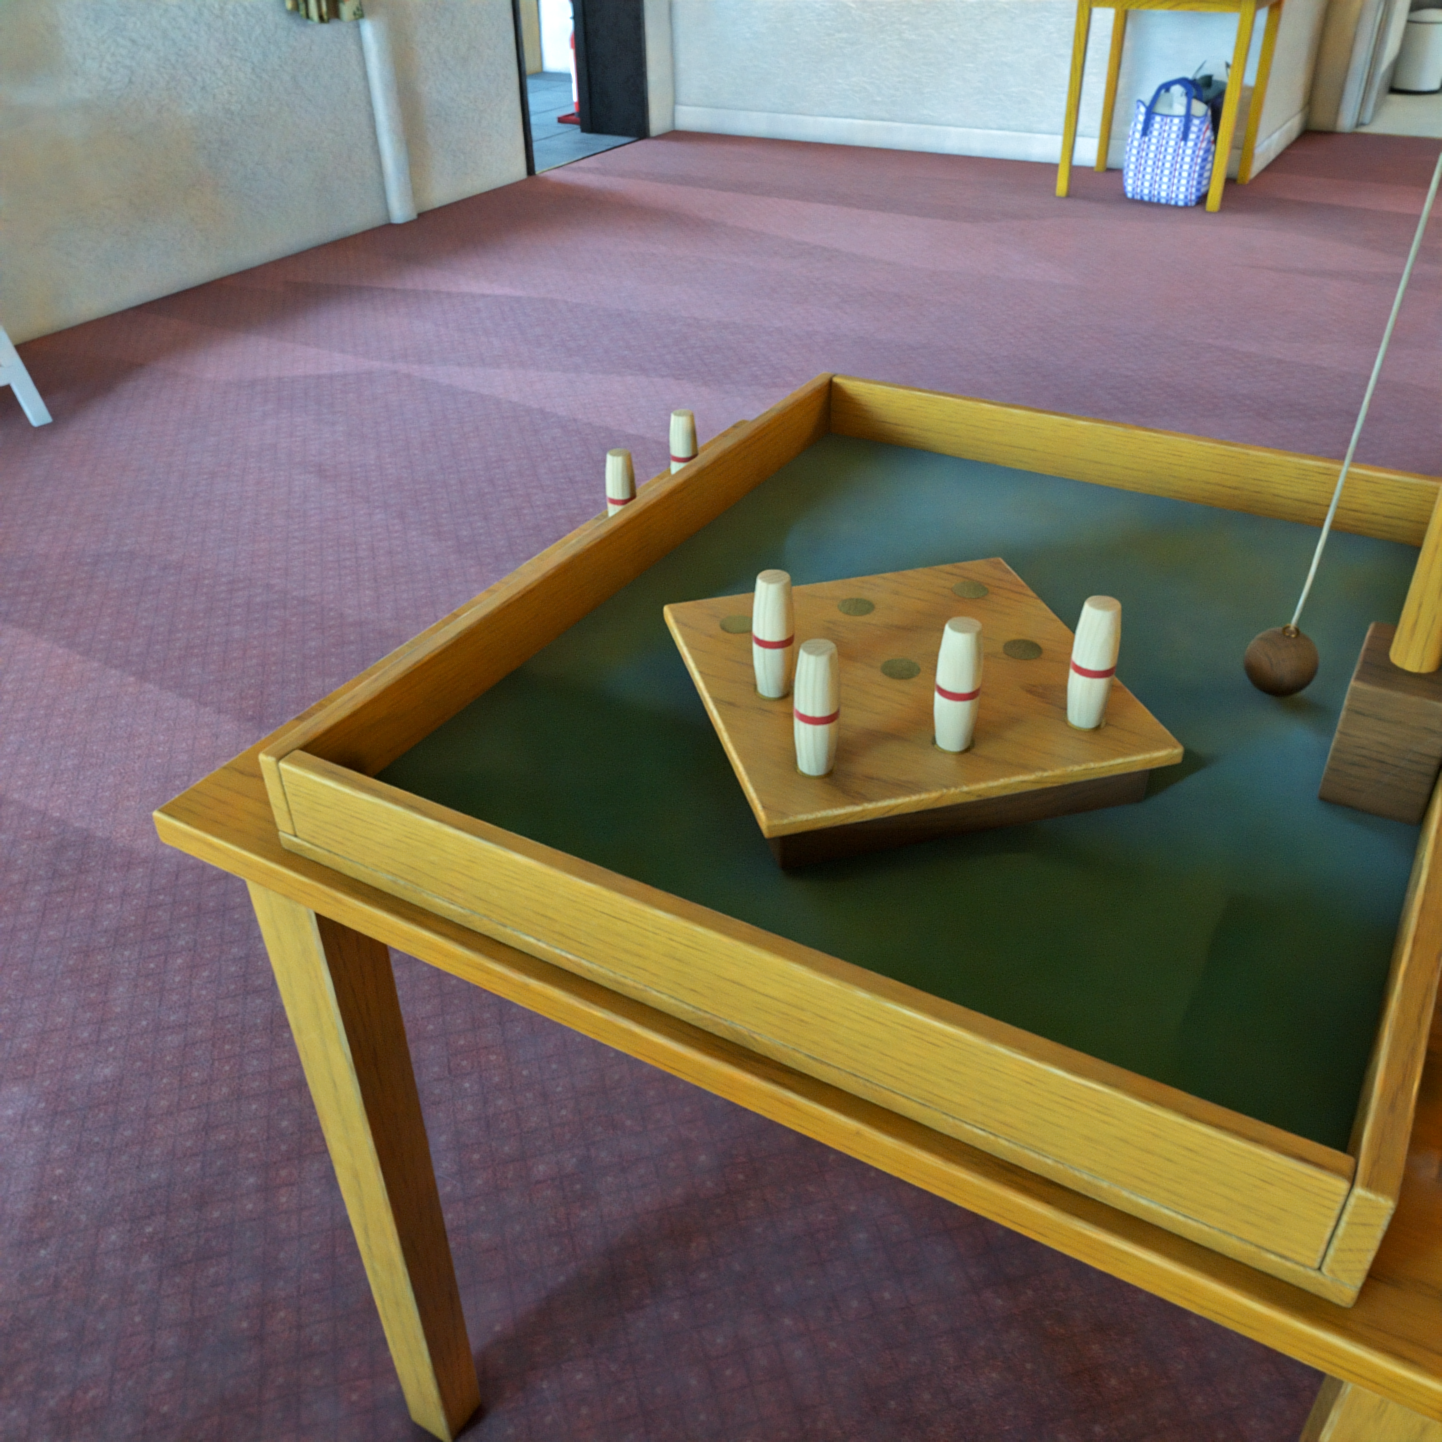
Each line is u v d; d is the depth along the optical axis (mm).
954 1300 1330
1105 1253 563
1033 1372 1266
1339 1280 524
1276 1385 1250
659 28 6319
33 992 1718
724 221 5050
